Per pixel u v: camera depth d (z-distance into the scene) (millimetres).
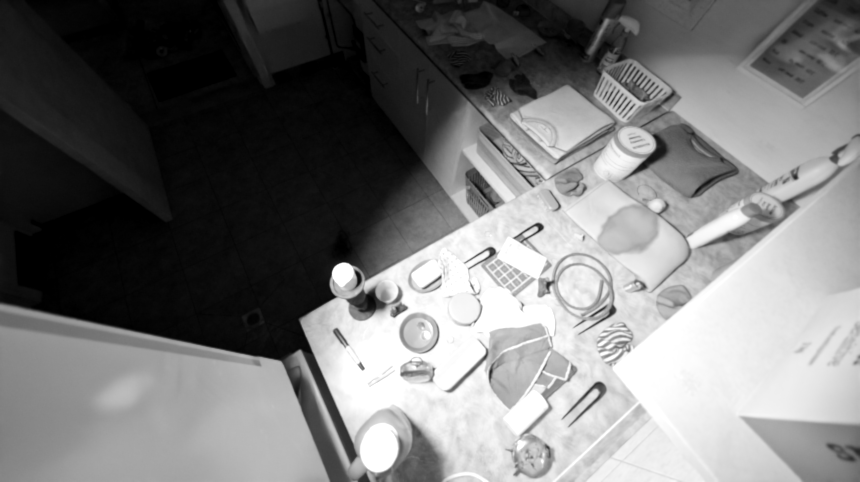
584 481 655
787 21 909
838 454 221
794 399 248
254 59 2293
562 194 1059
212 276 1791
